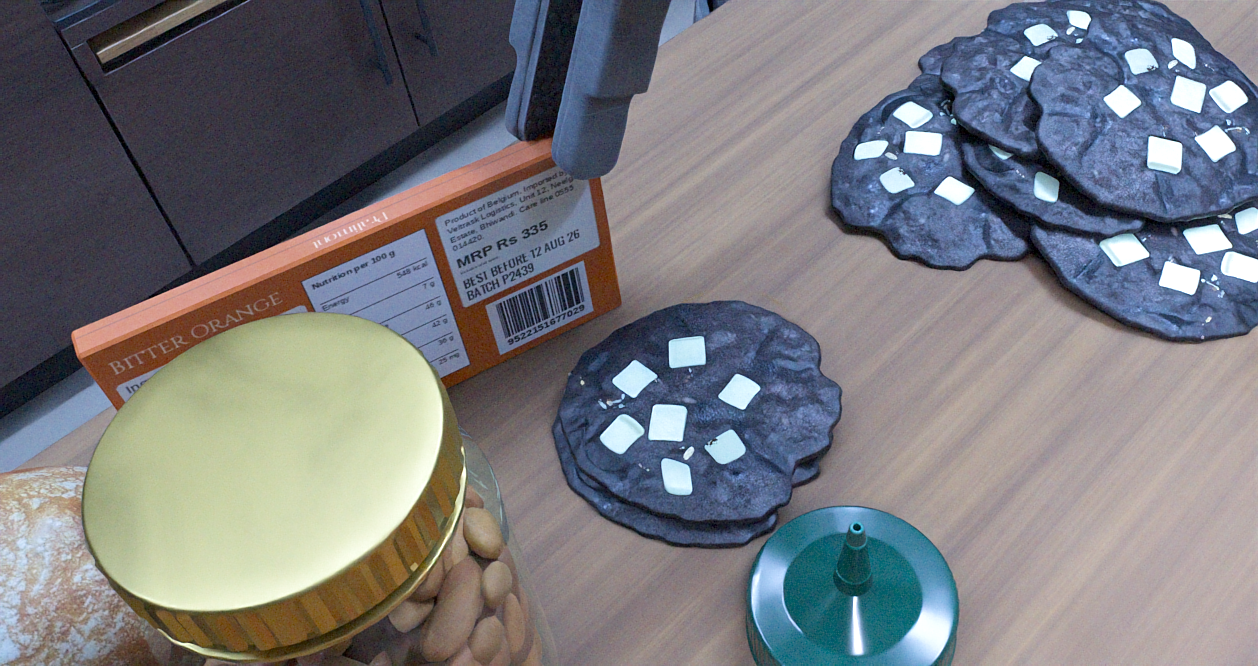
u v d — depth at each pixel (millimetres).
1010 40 435
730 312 380
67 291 1501
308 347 236
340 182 1814
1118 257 382
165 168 1513
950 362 372
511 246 356
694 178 444
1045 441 348
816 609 295
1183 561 317
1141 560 319
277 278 318
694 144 458
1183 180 385
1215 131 394
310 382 230
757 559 310
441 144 1917
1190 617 306
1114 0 475
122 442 224
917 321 385
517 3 329
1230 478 334
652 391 360
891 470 346
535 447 364
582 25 313
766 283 403
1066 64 406
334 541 204
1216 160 389
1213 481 333
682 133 463
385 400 225
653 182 445
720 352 367
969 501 336
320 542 204
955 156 420
